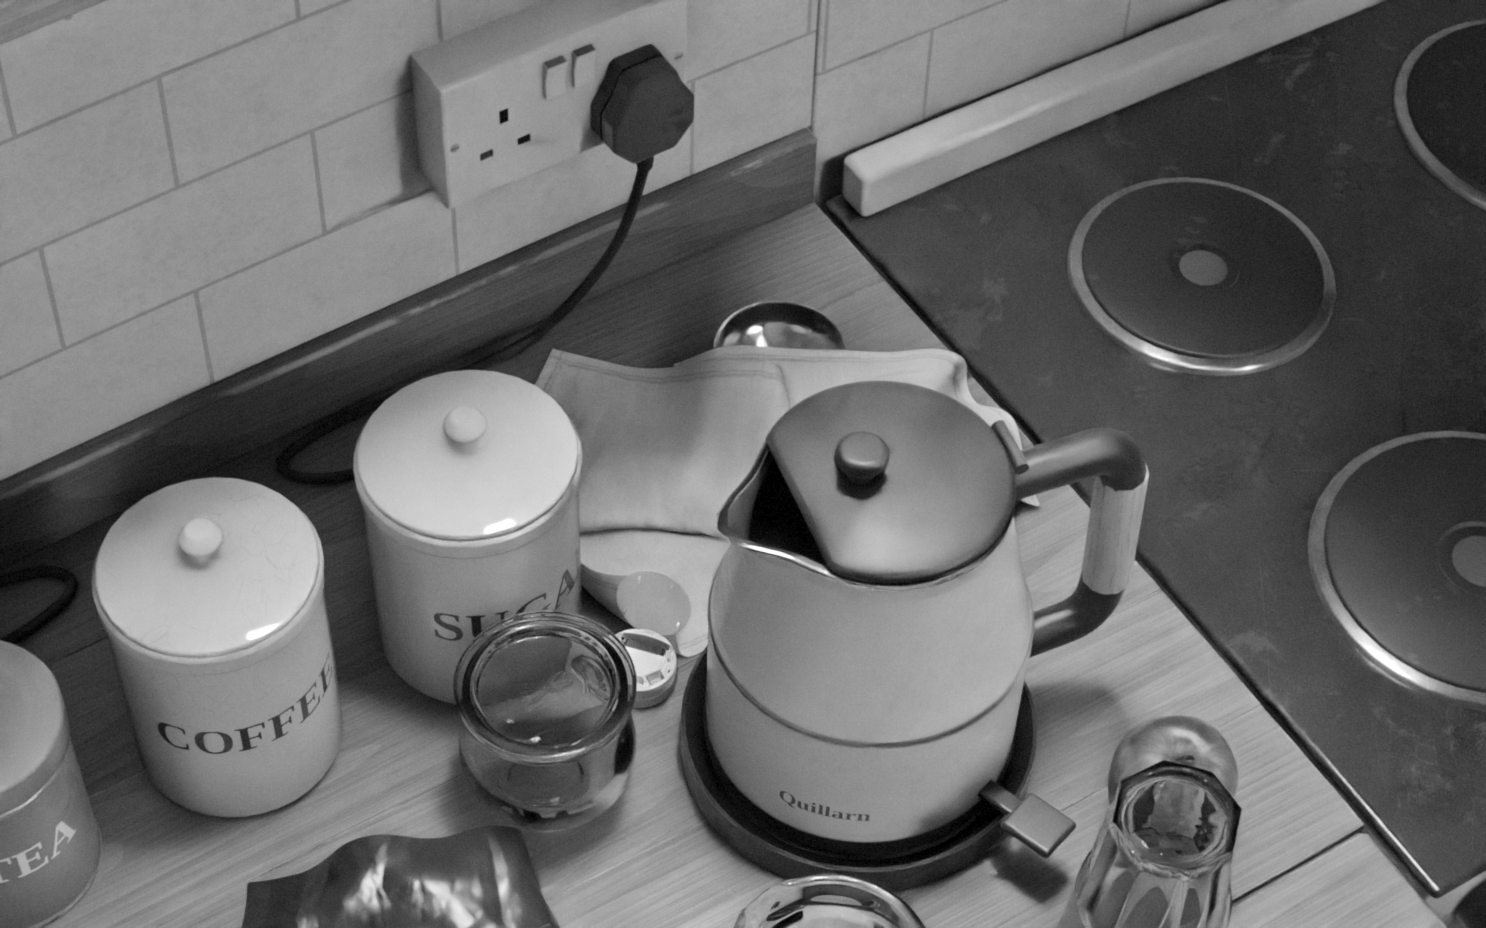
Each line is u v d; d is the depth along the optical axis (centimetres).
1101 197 172.0
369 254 154.5
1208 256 168.6
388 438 141.7
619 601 151.6
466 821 147.9
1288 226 169.8
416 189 152.4
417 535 139.3
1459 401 163.7
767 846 144.4
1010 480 131.0
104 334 148.1
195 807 147.5
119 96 135.6
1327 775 151.1
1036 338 166.0
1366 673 153.6
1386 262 169.4
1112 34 174.3
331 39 140.3
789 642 133.6
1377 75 178.1
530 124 148.0
